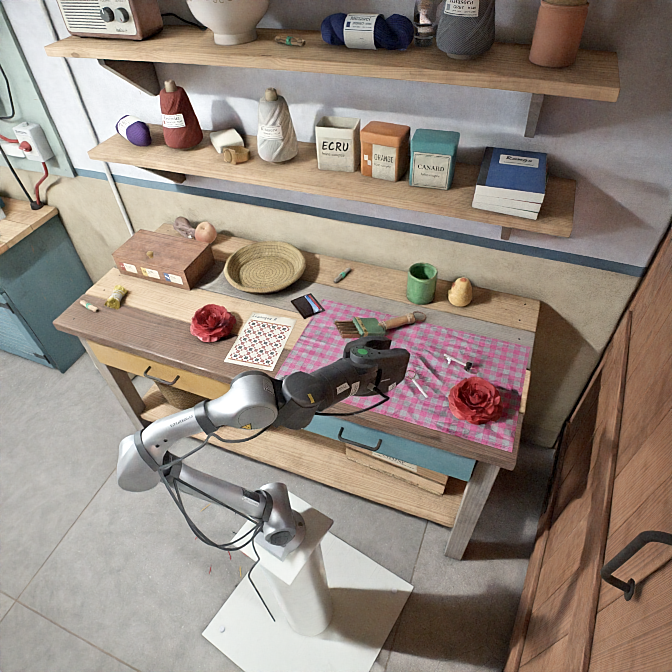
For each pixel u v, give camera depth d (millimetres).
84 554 1751
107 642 1543
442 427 1168
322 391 737
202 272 1615
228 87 1384
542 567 1414
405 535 1758
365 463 1696
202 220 1815
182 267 1526
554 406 1800
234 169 1308
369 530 1777
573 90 860
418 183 1188
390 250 1581
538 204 1050
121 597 1642
